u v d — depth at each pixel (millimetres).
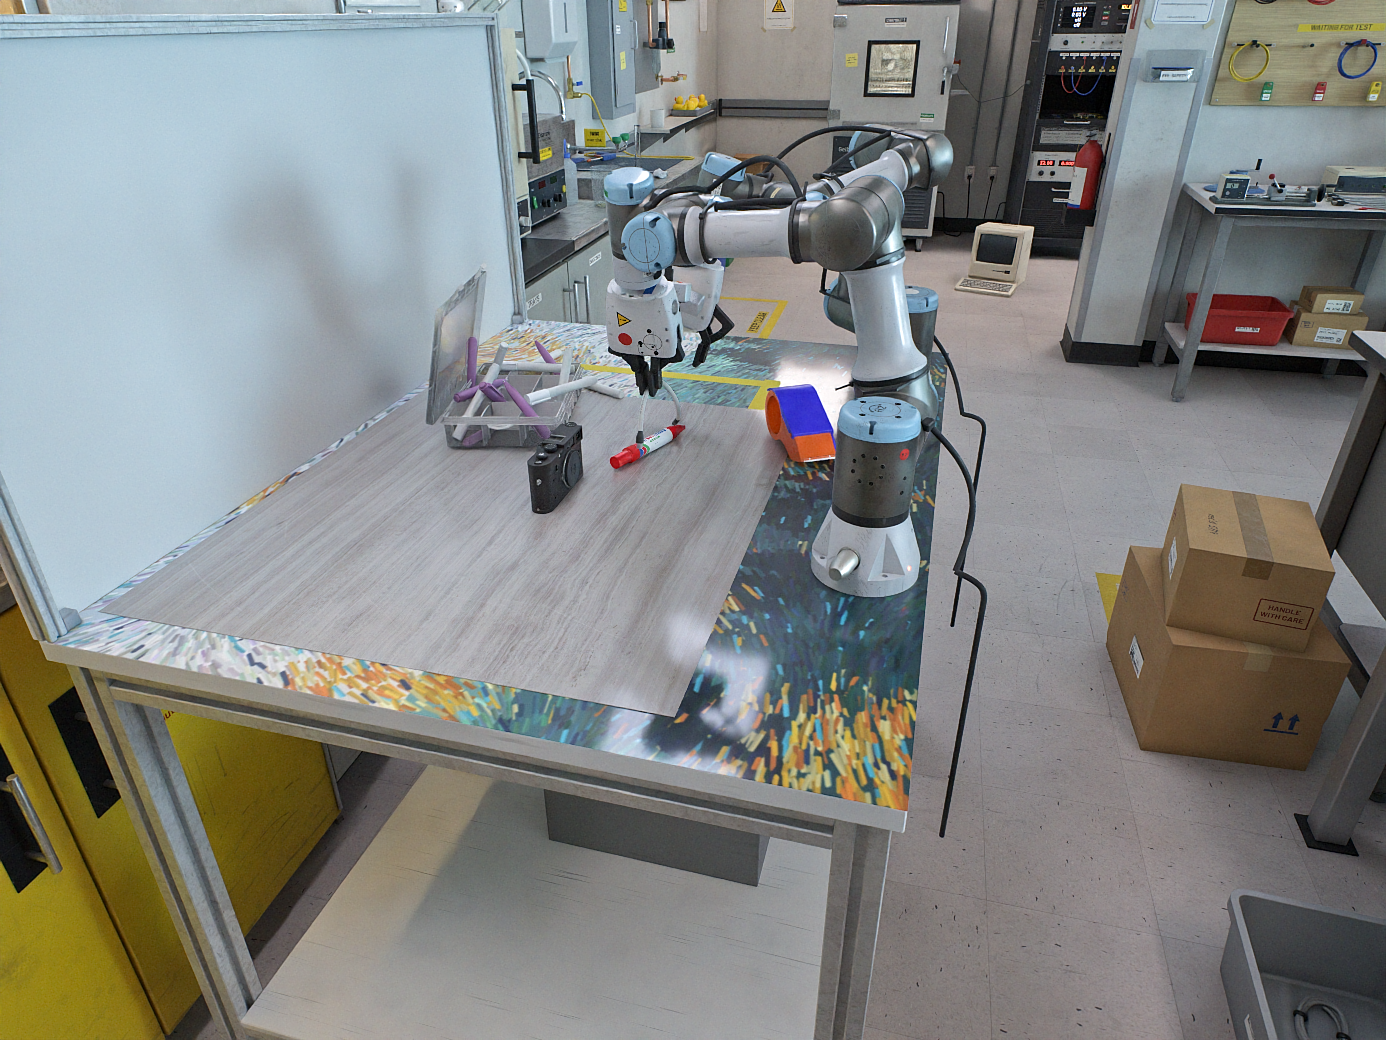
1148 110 3845
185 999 1474
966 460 3447
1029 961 1636
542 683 918
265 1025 1297
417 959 1384
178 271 1106
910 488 1027
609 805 1495
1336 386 4089
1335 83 3710
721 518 1214
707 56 6546
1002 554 2851
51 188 941
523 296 1978
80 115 961
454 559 1127
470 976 1359
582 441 1435
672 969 1366
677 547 1149
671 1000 1324
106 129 992
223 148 1150
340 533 1185
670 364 1748
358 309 1454
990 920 1709
